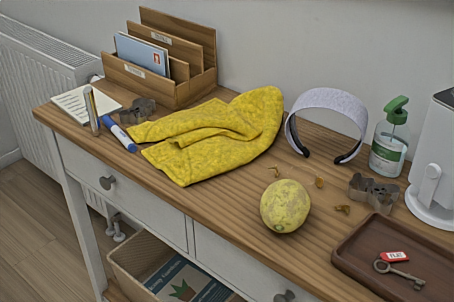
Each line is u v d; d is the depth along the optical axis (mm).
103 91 1076
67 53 1390
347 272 631
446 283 619
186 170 793
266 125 873
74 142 939
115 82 1100
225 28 1006
